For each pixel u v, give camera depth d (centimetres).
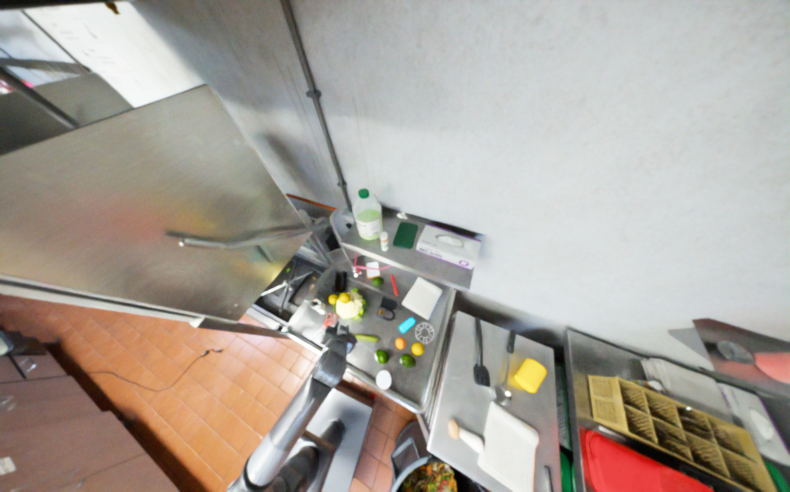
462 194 64.1
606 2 27.0
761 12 23.4
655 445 66.1
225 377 172.4
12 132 51.8
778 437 71.2
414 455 89.6
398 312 113.5
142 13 59.5
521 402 81.3
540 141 43.3
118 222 38.6
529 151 45.8
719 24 25.0
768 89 27.2
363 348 103.2
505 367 88.8
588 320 93.3
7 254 29.5
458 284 67.5
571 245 62.3
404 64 42.3
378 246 79.2
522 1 29.7
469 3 32.0
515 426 75.1
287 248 86.0
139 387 171.3
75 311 218.6
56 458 107.7
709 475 64.7
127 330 202.4
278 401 160.1
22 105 51.8
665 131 34.3
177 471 139.3
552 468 70.0
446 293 118.8
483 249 83.0
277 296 140.7
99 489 104.4
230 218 58.6
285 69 54.7
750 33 24.6
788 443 71.4
